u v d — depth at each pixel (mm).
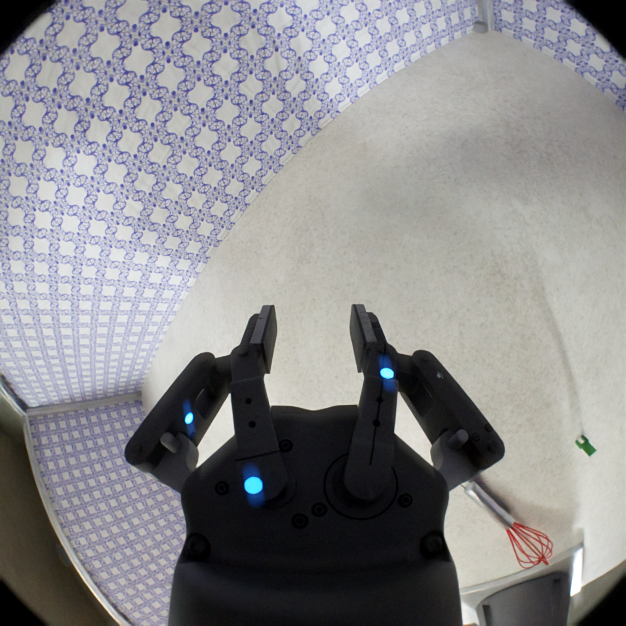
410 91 238
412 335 270
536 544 108
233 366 87
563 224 148
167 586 320
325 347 336
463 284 234
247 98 222
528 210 176
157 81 130
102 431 617
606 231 102
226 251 461
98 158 164
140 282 414
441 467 55
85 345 419
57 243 202
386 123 270
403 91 244
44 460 316
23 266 163
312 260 347
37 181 108
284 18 112
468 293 231
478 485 196
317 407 343
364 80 253
